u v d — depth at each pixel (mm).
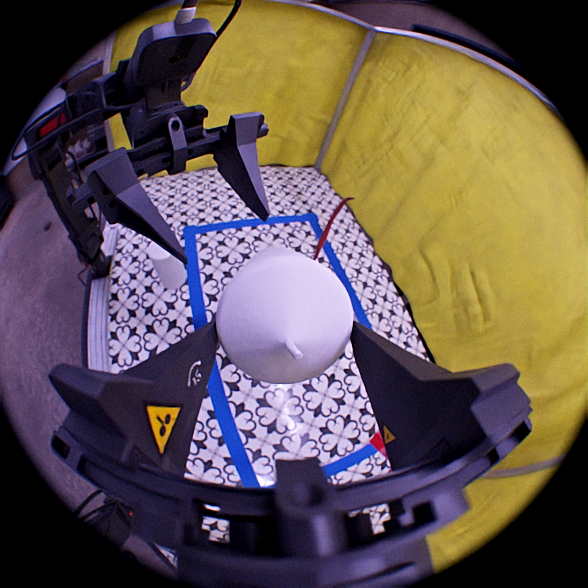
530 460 148
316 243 679
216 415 377
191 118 111
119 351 374
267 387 435
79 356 795
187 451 64
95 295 394
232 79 469
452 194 426
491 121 226
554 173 128
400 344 569
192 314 472
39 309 756
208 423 364
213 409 382
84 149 1352
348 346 530
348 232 747
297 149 828
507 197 282
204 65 369
